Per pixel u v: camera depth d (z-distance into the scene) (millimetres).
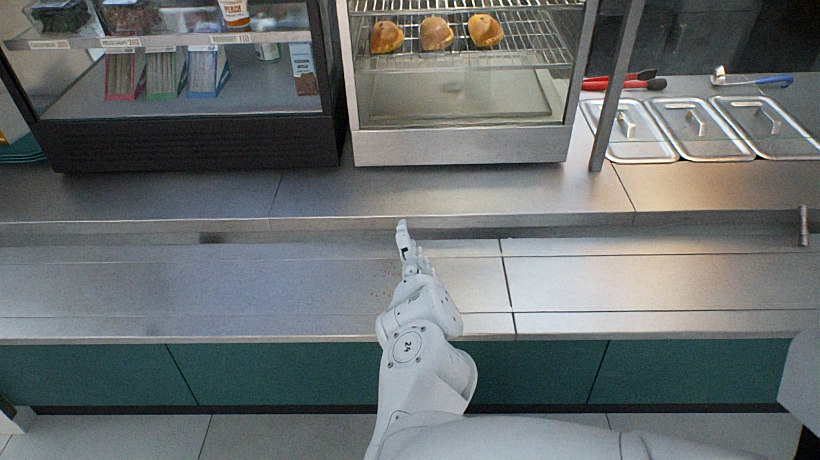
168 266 1118
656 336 946
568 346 1441
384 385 592
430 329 600
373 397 1630
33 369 1565
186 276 1093
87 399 1670
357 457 1655
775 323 944
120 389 1628
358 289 1046
